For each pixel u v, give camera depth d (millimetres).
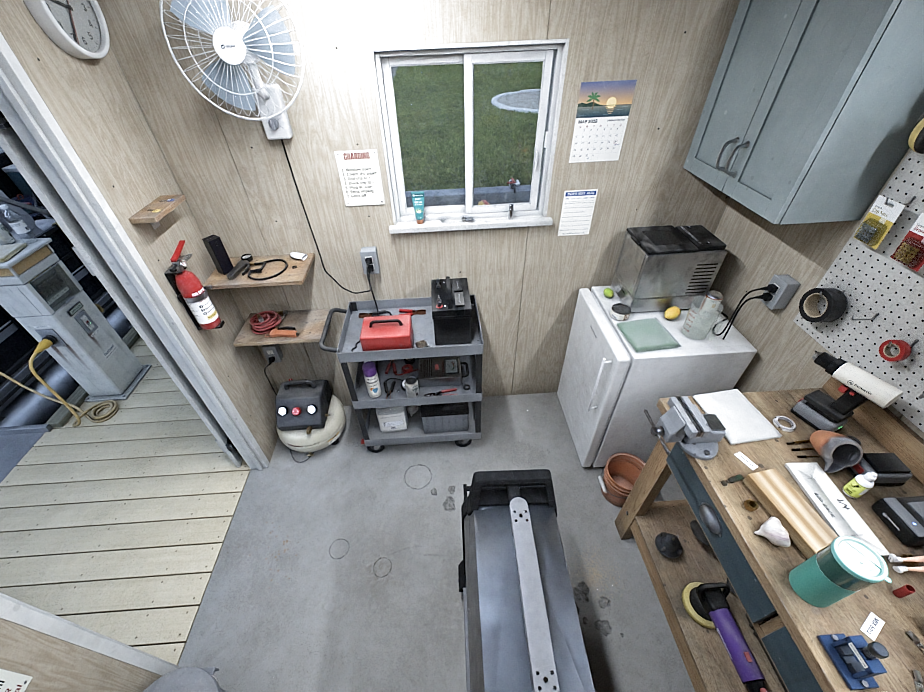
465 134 1573
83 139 1182
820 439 1138
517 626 973
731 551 1100
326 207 1699
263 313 1962
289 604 1717
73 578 1825
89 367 2495
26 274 2100
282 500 2083
